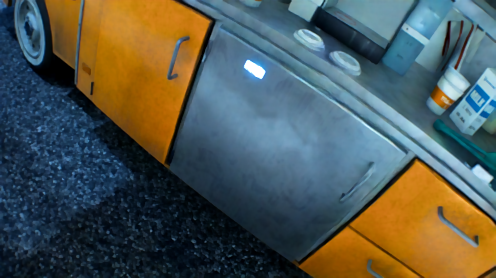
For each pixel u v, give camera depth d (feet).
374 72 2.397
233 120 2.588
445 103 2.240
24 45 4.652
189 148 3.020
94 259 3.157
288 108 2.280
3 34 5.209
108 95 3.348
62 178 3.711
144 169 4.438
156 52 2.683
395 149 1.992
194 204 4.338
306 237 2.781
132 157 4.505
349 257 2.632
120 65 3.014
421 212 2.079
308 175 2.458
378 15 2.775
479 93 2.201
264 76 2.260
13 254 2.695
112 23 2.811
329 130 2.191
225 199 3.096
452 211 1.939
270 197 2.773
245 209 3.015
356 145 2.133
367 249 2.488
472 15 2.936
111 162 4.274
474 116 2.237
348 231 2.506
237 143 2.679
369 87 2.087
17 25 4.537
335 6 2.951
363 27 2.728
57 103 4.610
